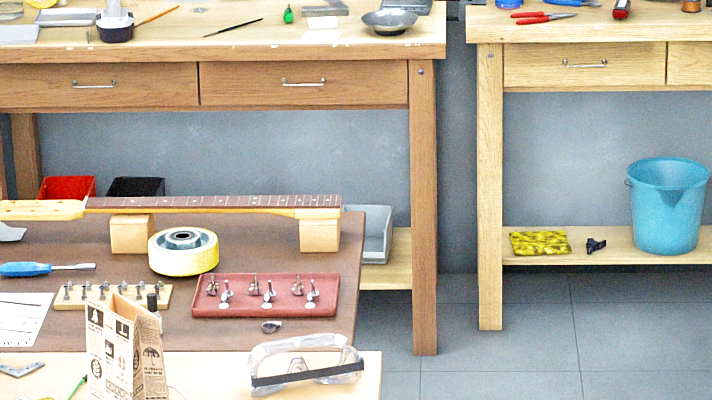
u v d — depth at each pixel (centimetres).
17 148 553.2
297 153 559.1
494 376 513.4
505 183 559.9
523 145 555.4
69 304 357.7
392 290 562.1
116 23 492.0
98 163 562.8
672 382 508.0
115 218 379.5
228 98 500.1
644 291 557.4
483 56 508.7
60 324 352.9
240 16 512.0
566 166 557.2
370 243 545.6
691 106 549.1
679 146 553.6
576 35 500.9
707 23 500.4
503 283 564.5
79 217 380.3
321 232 376.6
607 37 500.8
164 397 298.3
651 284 561.4
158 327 293.4
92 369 302.1
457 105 551.8
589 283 563.0
